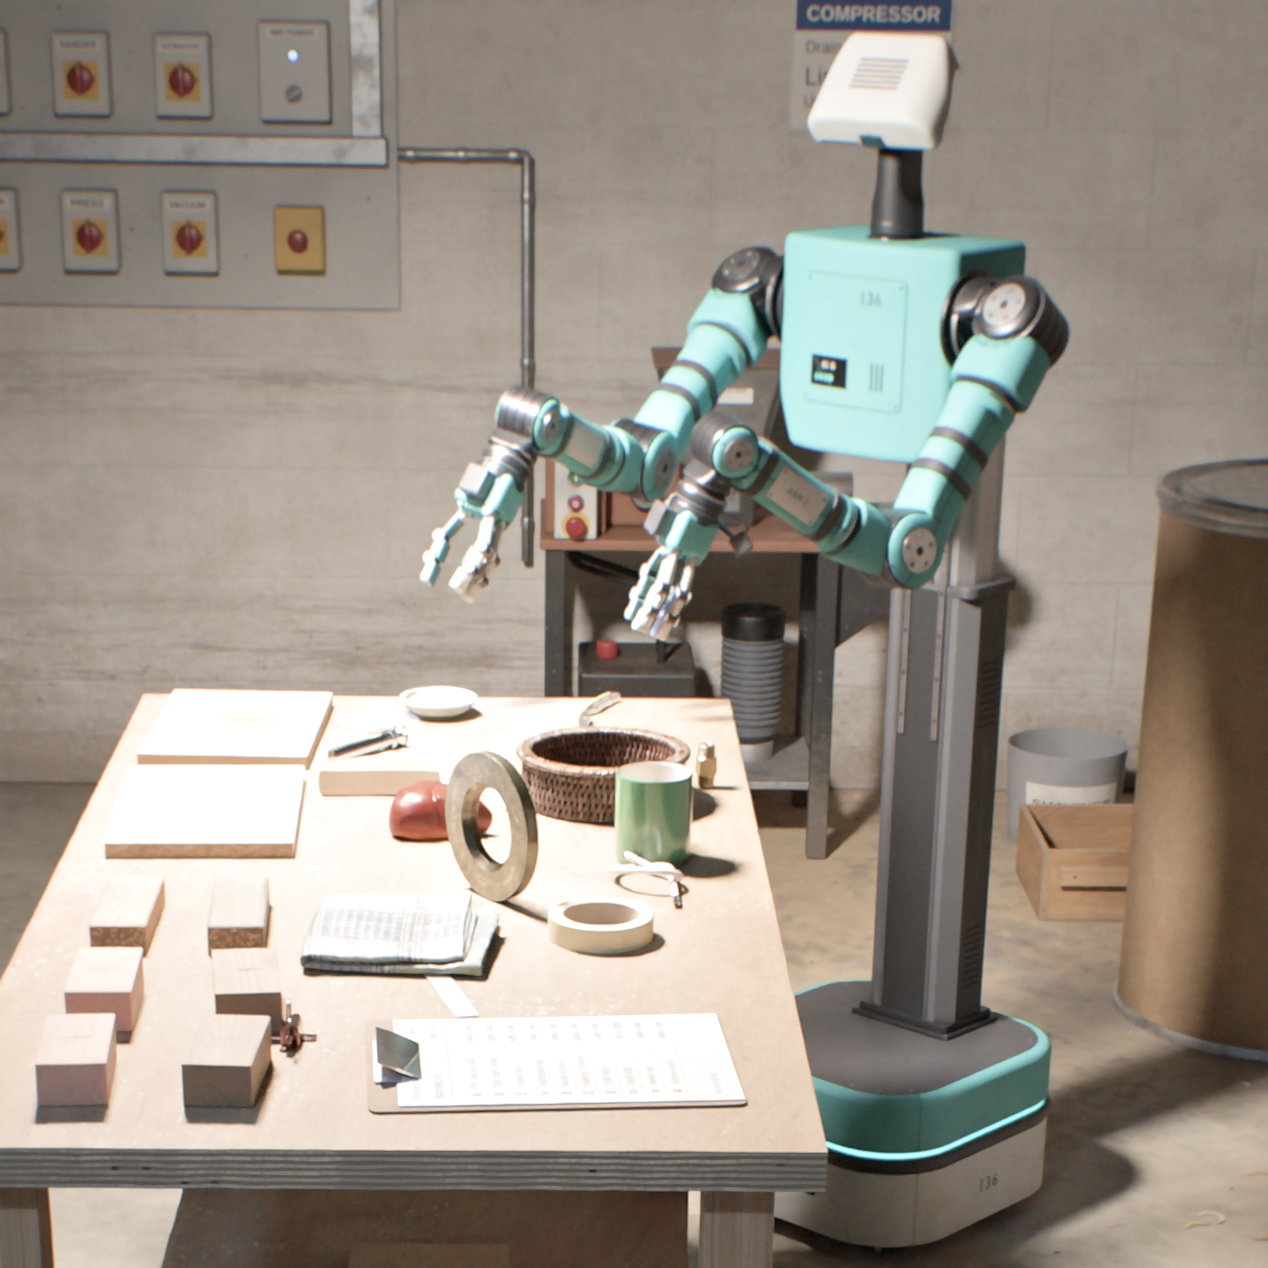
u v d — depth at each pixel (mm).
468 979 2856
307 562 6412
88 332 6217
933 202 6142
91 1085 2541
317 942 2883
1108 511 6396
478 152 6043
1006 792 6628
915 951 4443
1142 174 6128
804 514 3700
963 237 3989
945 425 3820
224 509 6365
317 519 6376
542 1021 2740
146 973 2860
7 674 6498
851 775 6617
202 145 6011
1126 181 6133
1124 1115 4888
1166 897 5140
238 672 6504
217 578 6422
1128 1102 4941
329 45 5957
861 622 5988
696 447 3626
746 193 6129
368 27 5938
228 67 6001
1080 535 6416
